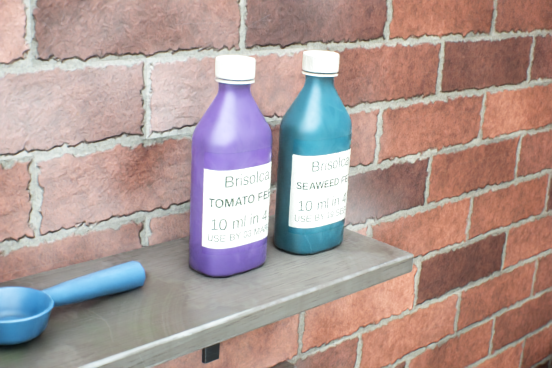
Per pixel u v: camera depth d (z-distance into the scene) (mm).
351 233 855
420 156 1067
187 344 625
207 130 693
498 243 1267
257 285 714
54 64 679
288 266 760
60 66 683
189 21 763
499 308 1322
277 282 723
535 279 1386
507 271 1309
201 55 782
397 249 817
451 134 1104
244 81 694
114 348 592
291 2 845
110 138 734
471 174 1164
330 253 797
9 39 647
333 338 1034
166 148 780
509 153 1223
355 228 1010
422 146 1065
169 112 772
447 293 1198
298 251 783
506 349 1375
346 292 747
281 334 963
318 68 751
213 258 716
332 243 803
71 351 584
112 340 603
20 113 669
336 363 1052
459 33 1061
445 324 1216
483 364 1331
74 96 699
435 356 1219
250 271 743
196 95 790
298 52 869
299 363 999
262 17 823
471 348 1290
